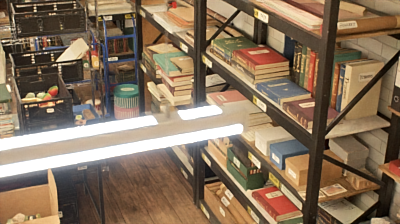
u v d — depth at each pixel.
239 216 4.741
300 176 3.512
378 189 3.582
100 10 6.867
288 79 3.891
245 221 4.674
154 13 5.535
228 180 4.422
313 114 3.114
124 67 7.450
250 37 5.088
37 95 4.517
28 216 4.015
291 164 3.564
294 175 3.558
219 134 1.173
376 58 3.527
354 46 3.713
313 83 3.669
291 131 3.376
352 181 3.558
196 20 4.525
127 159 5.978
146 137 1.107
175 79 5.251
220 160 4.664
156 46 6.035
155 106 6.324
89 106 5.644
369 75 3.346
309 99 3.565
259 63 3.903
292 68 4.222
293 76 3.884
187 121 1.130
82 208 5.150
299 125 3.337
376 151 3.663
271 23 3.407
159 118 1.126
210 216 4.908
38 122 4.144
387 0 3.357
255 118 4.309
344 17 3.181
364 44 3.615
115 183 5.543
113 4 7.027
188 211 5.123
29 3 5.043
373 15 3.250
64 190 4.524
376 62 3.357
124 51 7.223
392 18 3.111
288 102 3.518
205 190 5.064
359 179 3.507
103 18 6.628
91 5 6.923
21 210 4.136
